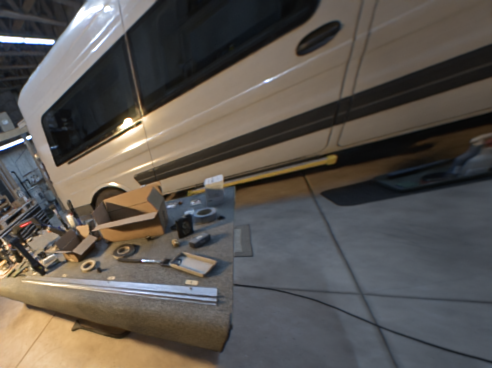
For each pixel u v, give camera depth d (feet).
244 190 8.125
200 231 3.339
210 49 12.222
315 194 6.065
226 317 1.995
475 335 2.645
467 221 3.690
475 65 3.527
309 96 4.710
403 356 2.791
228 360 3.735
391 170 5.431
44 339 6.673
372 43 3.876
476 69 3.547
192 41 12.372
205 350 4.059
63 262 5.023
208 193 3.641
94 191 10.063
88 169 9.359
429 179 4.515
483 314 2.751
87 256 4.640
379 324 3.159
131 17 5.475
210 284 2.402
